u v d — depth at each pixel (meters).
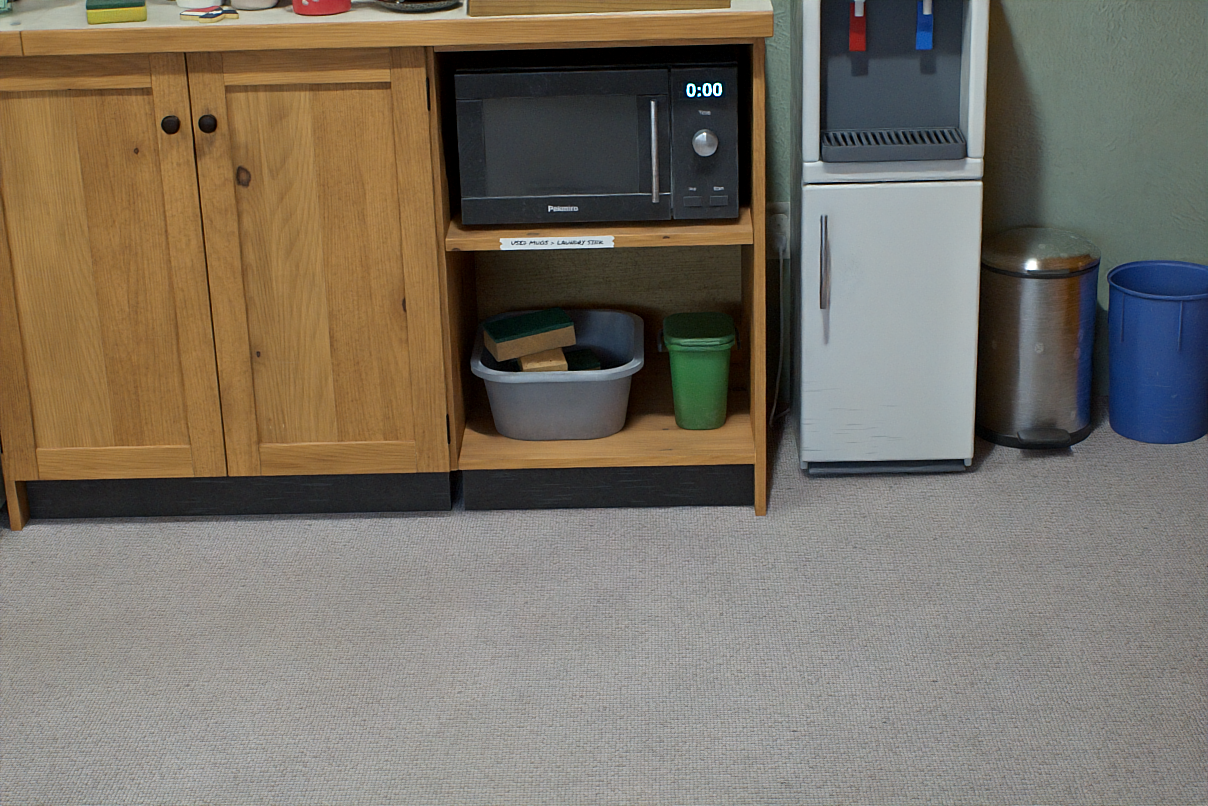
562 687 3.189
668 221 3.640
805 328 3.788
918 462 3.897
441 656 3.293
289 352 3.645
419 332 3.618
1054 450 3.993
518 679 3.217
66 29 3.423
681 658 3.264
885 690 3.151
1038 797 2.863
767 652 3.274
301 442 3.704
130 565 3.638
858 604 3.418
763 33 3.399
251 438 3.694
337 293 3.605
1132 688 3.135
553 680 3.210
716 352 3.757
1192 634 3.288
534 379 3.715
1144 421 3.998
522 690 3.184
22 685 3.246
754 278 3.594
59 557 3.677
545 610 3.431
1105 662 3.212
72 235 3.576
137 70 3.464
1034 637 3.294
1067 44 3.999
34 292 3.614
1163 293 4.099
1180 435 3.998
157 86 3.472
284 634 3.379
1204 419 4.015
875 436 3.860
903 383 3.822
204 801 2.917
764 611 3.405
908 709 3.096
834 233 3.724
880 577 3.508
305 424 3.692
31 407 3.690
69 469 3.721
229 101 3.488
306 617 3.433
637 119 3.534
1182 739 2.994
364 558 3.637
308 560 3.636
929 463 3.894
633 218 3.595
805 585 3.488
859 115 3.761
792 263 4.009
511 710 3.128
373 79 3.462
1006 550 3.590
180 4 3.571
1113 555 3.560
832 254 3.737
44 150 3.524
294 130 3.504
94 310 3.623
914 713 3.085
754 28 3.396
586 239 3.576
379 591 3.515
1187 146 4.065
